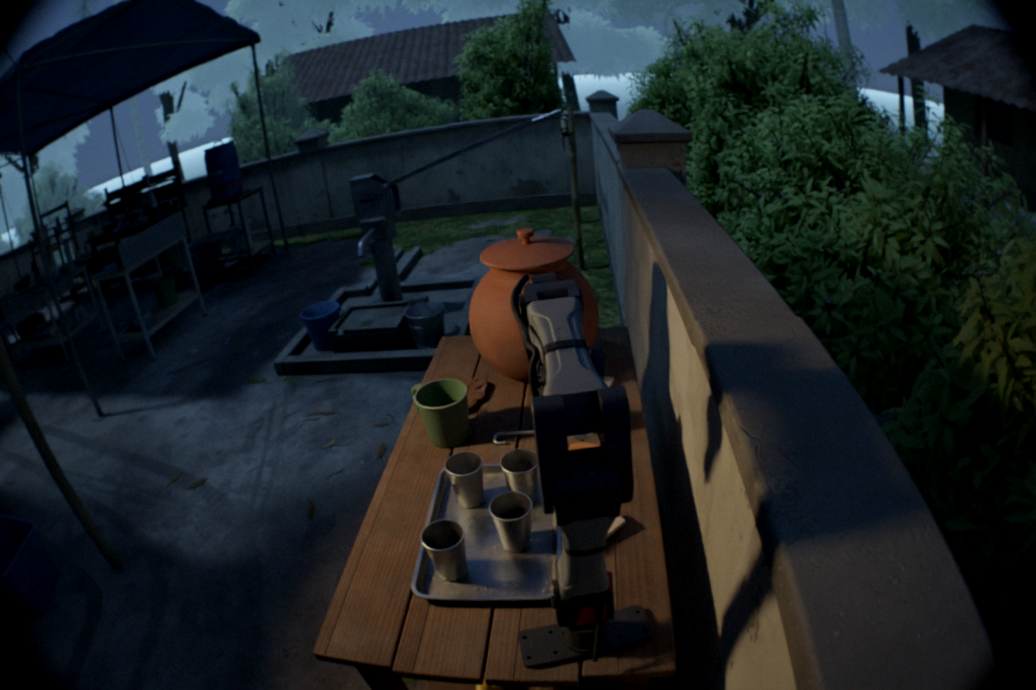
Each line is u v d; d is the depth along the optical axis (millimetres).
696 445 1049
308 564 1867
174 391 3212
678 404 1287
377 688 862
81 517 1621
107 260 5873
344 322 3364
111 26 3293
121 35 3543
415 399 1195
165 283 4010
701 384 991
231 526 2057
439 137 5861
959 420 1243
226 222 6534
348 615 818
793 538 492
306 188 6244
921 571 398
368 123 7460
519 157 5897
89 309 5457
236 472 2401
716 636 780
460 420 1200
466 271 4531
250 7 14162
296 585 1769
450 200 6200
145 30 3634
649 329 1853
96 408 2931
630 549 903
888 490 513
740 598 664
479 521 1007
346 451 2508
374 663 729
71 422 2937
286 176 6191
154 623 1528
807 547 477
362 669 825
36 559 1502
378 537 989
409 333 3369
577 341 591
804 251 2784
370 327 3180
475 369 1536
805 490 550
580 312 657
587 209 5941
